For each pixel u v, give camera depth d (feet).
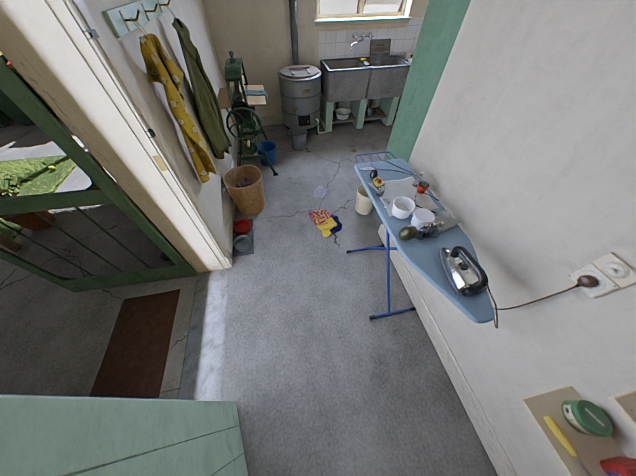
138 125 3.162
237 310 5.698
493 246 3.319
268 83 10.844
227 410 3.911
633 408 1.707
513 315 3.173
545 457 3.031
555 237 2.530
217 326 5.429
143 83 3.411
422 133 4.501
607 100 1.986
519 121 2.714
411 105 5.185
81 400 1.506
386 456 3.988
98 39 2.513
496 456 3.800
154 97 3.679
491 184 3.199
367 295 5.937
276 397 4.543
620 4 1.835
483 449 4.038
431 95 4.507
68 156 3.227
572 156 2.278
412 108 5.165
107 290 6.064
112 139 3.236
